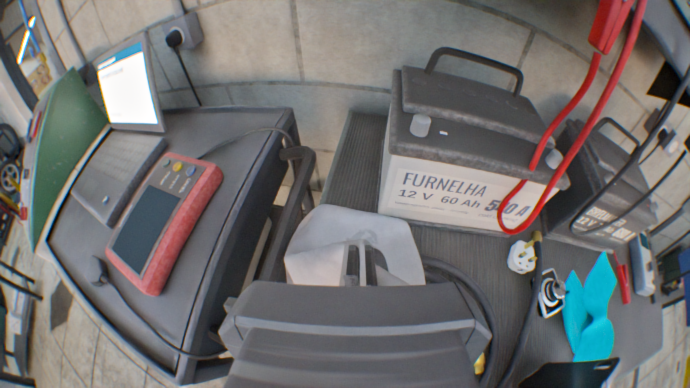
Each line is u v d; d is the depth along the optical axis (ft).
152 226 0.773
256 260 2.053
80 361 2.046
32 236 0.667
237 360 0.194
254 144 1.174
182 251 0.850
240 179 1.050
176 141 1.233
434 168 0.769
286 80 1.565
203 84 1.657
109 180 0.986
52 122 0.778
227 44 1.310
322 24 1.148
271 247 0.883
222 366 0.818
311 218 1.062
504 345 0.793
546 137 0.573
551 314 0.783
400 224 1.056
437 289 0.285
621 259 0.913
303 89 1.619
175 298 0.739
